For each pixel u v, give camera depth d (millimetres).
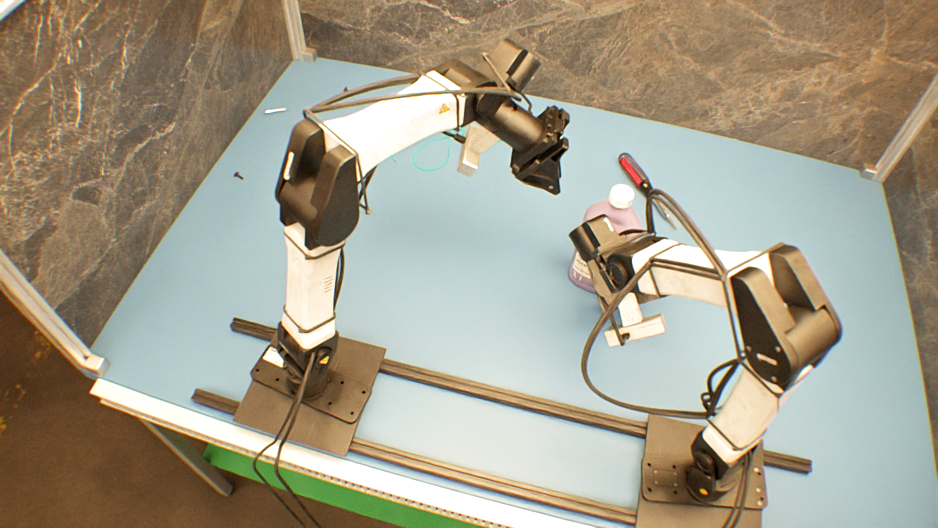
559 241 1207
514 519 885
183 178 1201
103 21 872
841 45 1158
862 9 1085
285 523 1626
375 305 1101
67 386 1830
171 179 1161
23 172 791
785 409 1001
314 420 937
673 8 1209
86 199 937
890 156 1292
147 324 1055
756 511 869
